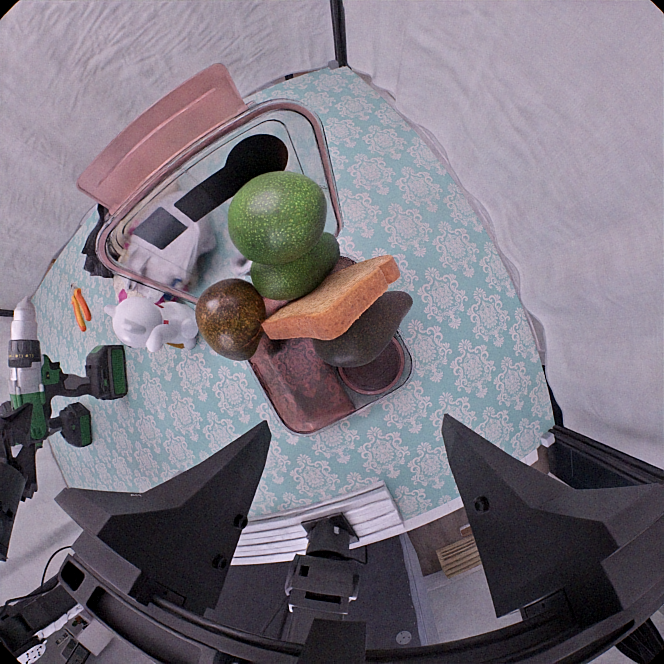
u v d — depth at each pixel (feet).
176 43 0.548
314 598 0.490
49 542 0.683
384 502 0.925
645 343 0.381
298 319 0.550
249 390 1.090
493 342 1.003
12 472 0.272
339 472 1.045
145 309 0.741
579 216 0.491
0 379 0.919
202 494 0.179
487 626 1.754
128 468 1.157
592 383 0.644
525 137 0.528
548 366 0.945
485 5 0.226
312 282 0.696
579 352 0.727
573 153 0.395
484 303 1.012
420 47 0.573
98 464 1.191
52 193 0.853
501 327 1.001
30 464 0.432
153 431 1.137
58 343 1.261
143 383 1.149
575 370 0.750
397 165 1.062
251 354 0.794
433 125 0.983
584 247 0.543
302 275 0.658
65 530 0.928
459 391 1.011
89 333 1.211
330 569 0.581
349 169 1.082
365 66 1.030
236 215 0.399
